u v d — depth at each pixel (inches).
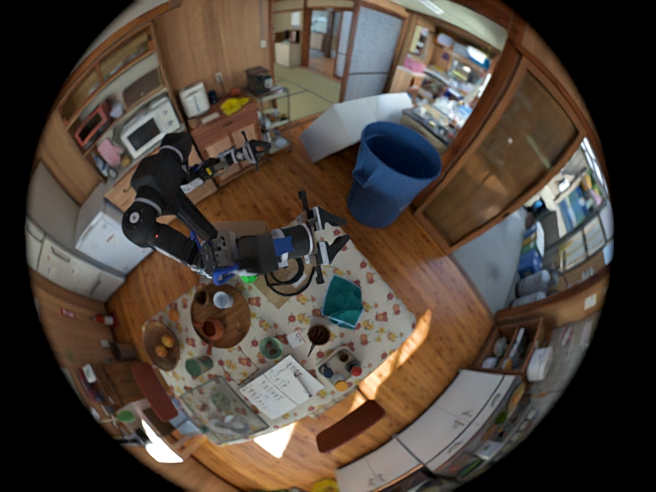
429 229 66.86
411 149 53.61
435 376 43.27
